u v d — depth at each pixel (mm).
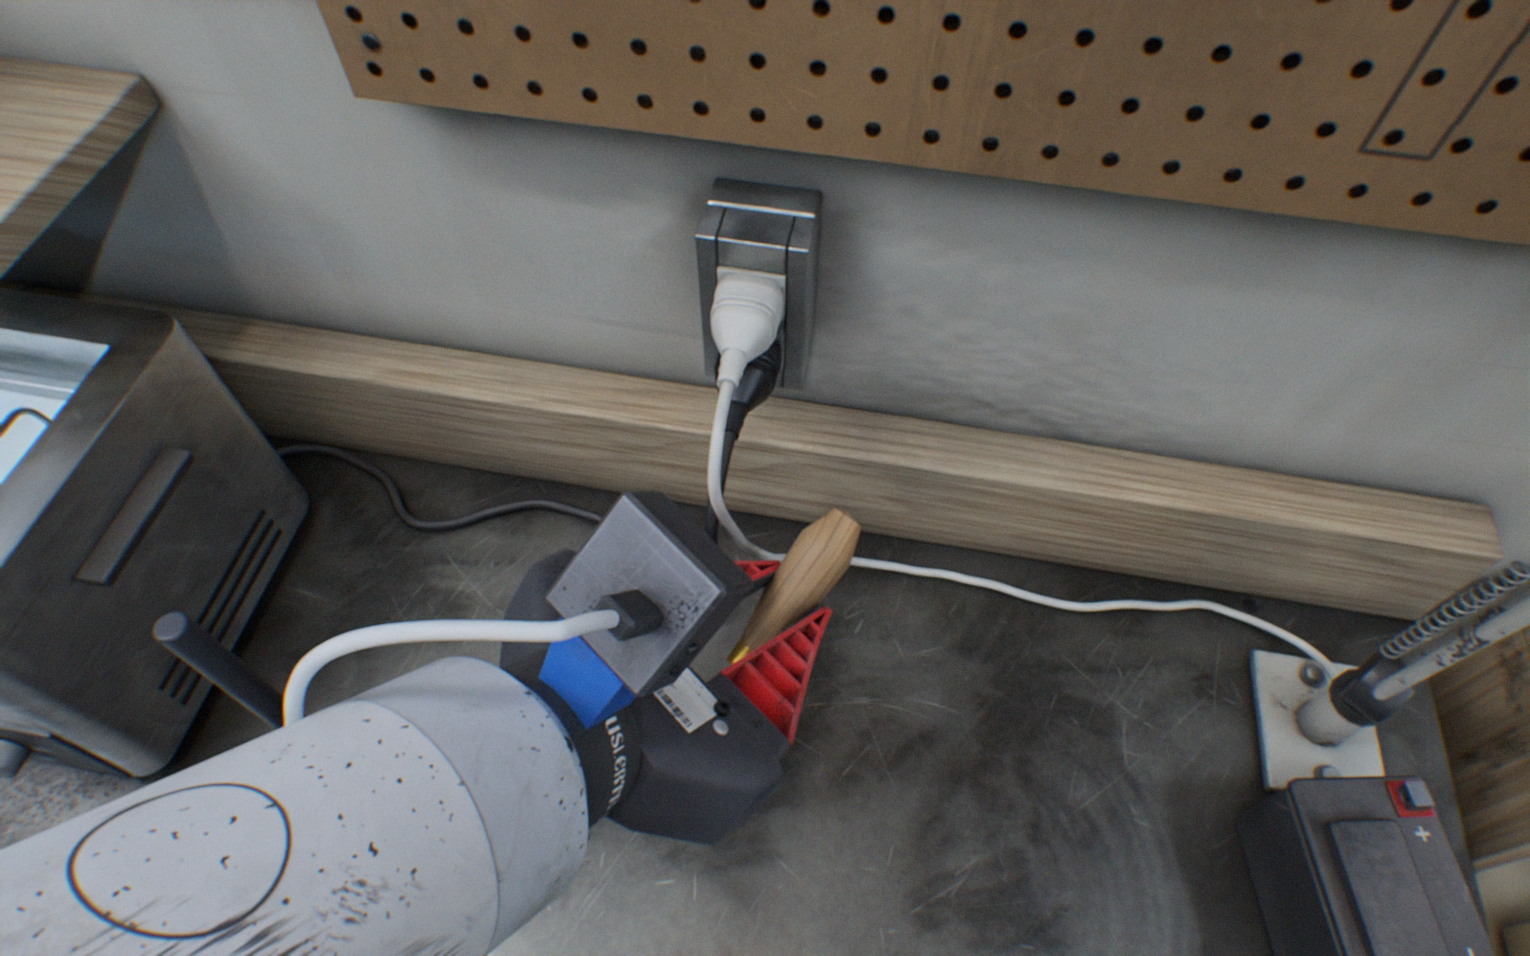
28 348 490
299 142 493
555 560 342
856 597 611
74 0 444
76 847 177
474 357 606
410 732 229
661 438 587
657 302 546
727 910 503
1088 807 537
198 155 514
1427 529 542
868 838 525
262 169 514
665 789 298
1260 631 601
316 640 588
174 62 464
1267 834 497
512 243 527
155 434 478
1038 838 526
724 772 304
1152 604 605
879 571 622
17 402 502
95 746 479
